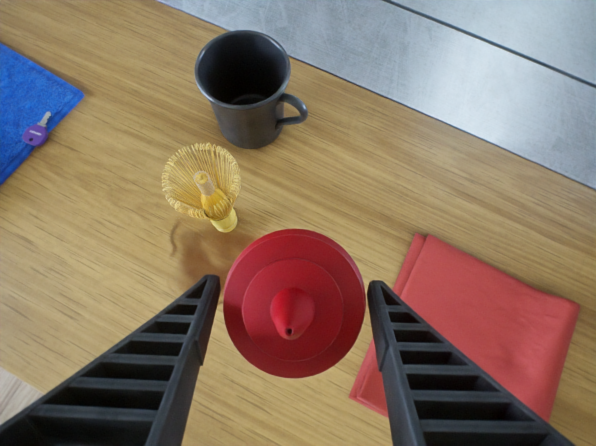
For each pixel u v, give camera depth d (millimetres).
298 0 467
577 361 346
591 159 411
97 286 354
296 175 395
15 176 386
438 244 372
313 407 328
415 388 99
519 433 81
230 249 369
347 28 456
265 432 321
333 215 383
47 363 332
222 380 332
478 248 377
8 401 1133
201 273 360
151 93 421
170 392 88
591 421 330
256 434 320
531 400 322
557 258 376
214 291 123
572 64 453
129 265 361
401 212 386
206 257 365
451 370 96
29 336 338
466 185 398
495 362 340
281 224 378
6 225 369
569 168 407
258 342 109
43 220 372
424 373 95
